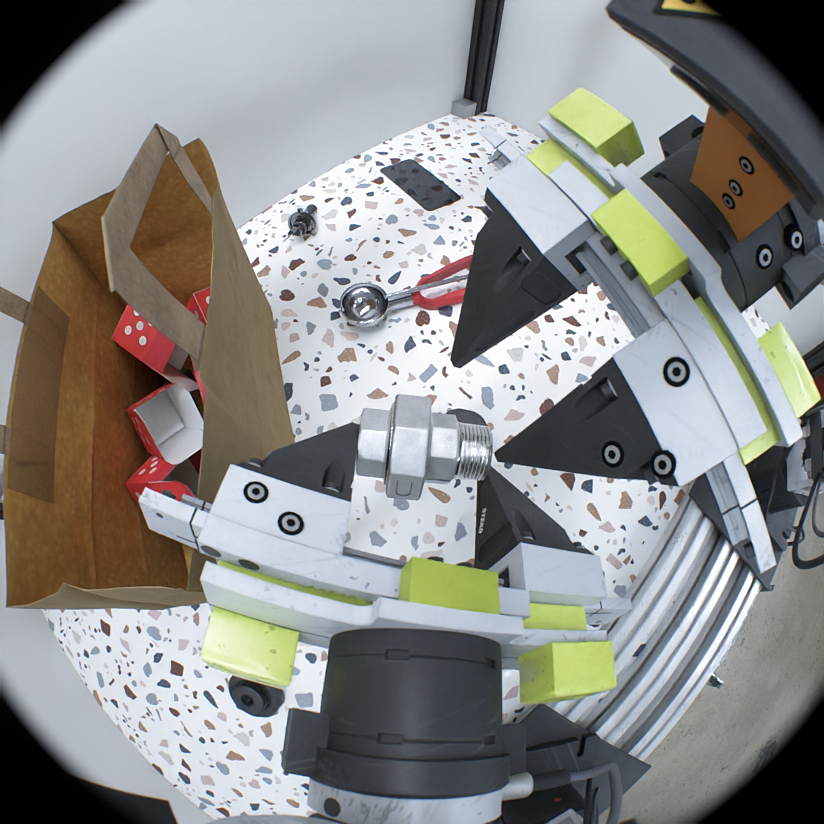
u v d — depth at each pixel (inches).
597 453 4.37
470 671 3.49
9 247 8.25
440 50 18.77
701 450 3.25
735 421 2.97
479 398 17.25
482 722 3.09
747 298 3.20
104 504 9.55
